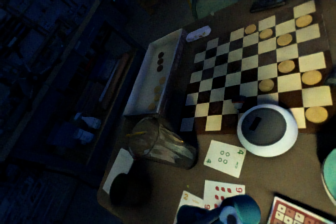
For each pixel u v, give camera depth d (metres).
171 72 0.641
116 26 2.084
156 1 2.947
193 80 0.592
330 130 0.308
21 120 1.378
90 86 2.223
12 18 3.220
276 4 0.505
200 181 0.418
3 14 3.306
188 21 2.263
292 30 0.443
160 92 0.677
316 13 0.423
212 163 0.419
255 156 0.367
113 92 2.057
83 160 1.823
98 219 1.646
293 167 0.319
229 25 0.608
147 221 0.460
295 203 0.296
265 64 0.448
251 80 0.452
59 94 1.626
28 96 1.420
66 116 3.432
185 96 0.581
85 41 1.807
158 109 0.581
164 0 3.140
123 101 2.390
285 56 0.424
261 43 0.485
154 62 0.814
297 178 0.309
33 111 1.436
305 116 0.341
